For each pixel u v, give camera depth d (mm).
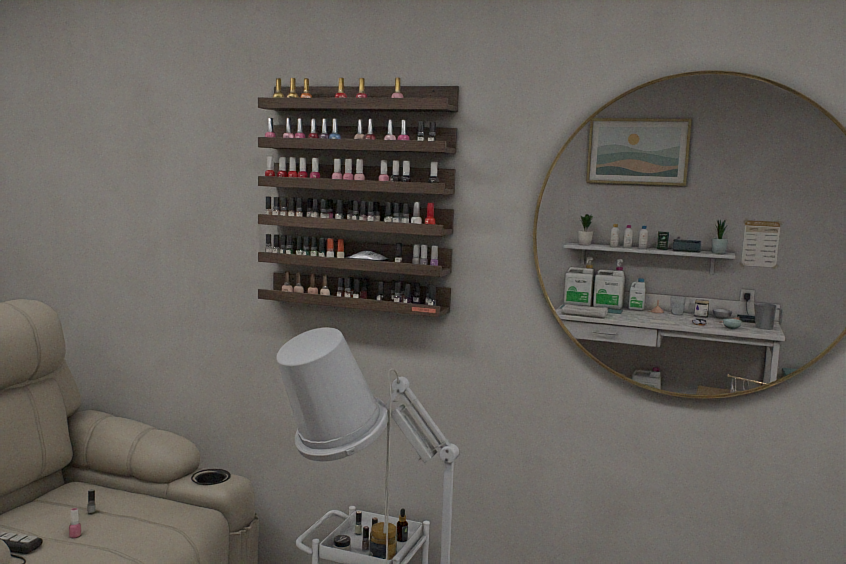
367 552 2190
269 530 2550
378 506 2396
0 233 2794
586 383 2119
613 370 2062
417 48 2166
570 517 2184
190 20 2409
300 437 1889
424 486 2332
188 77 2438
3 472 2184
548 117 2064
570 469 2166
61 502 2296
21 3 2628
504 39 2078
